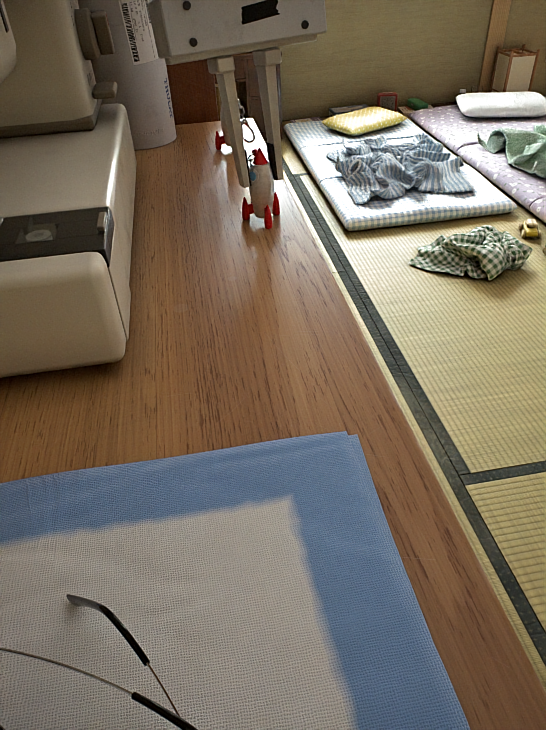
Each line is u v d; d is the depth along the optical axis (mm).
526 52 3236
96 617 241
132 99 697
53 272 323
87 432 332
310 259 485
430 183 2247
